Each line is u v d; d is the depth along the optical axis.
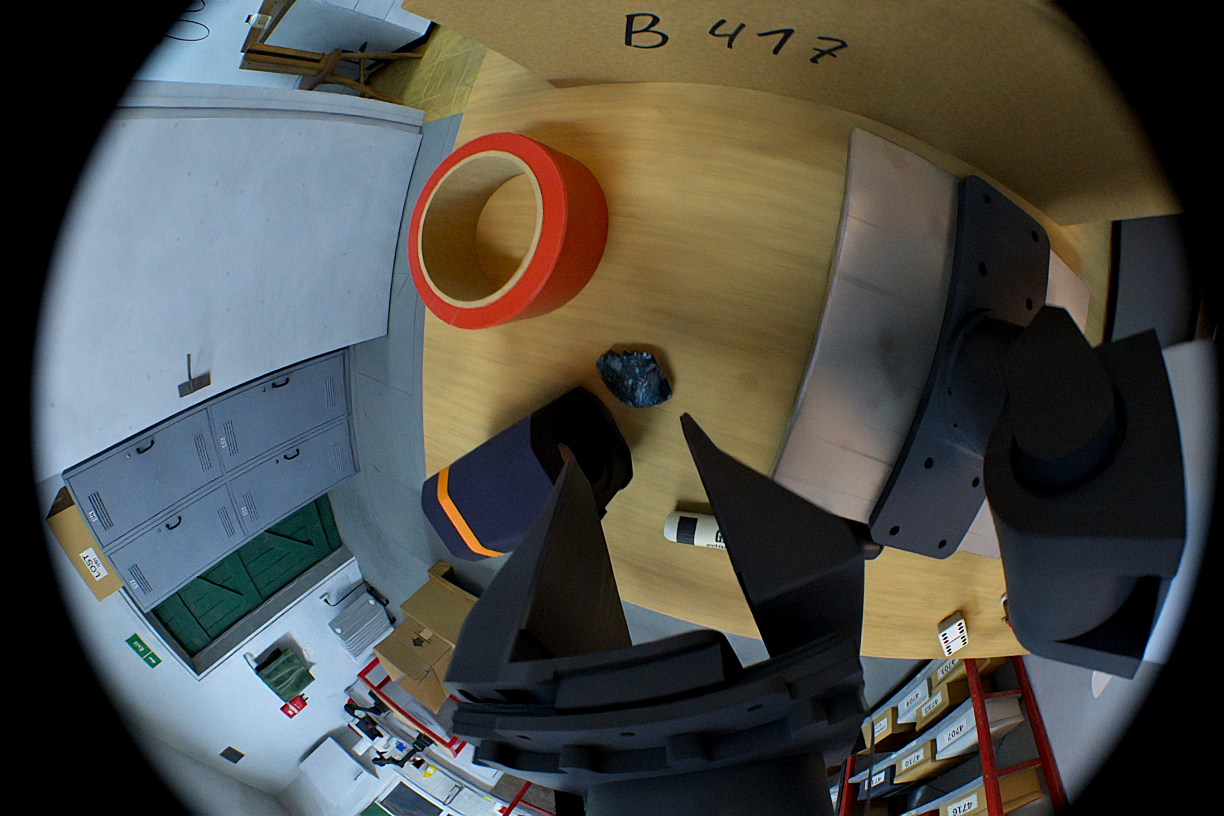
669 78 0.149
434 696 1.259
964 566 0.172
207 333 0.577
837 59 0.083
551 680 0.057
